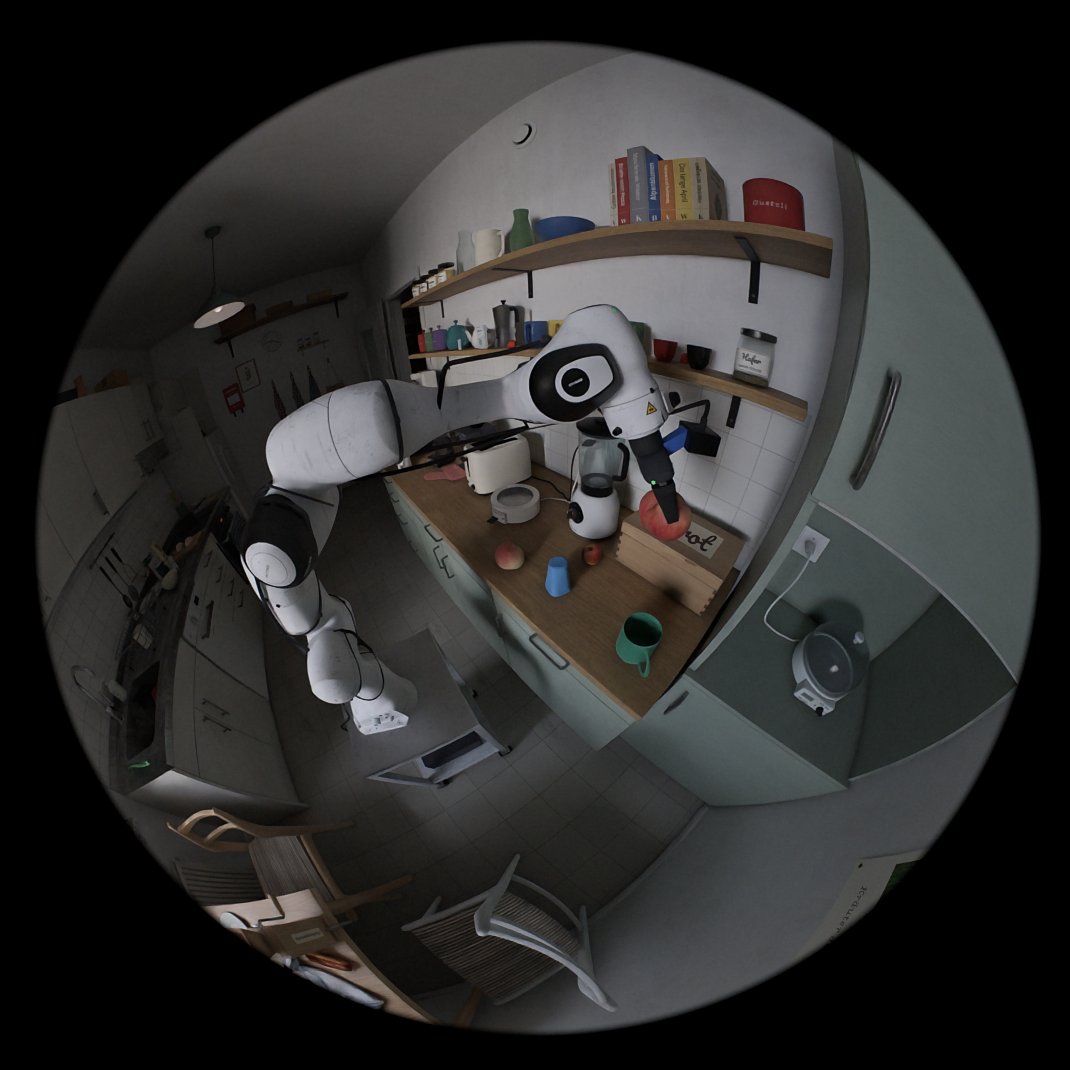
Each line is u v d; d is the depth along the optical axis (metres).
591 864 0.683
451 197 0.726
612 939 0.271
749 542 0.723
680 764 0.780
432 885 0.572
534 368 0.278
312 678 0.380
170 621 0.572
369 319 1.955
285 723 1.078
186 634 0.638
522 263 0.665
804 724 0.398
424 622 1.719
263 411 2.027
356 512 2.730
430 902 0.494
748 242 0.251
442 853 0.714
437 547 1.248
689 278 0.474
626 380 0.305
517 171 0.485
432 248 1.044
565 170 0.412
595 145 0.290
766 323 0.409
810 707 0.423
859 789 0.194
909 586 0.318
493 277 0.847
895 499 0.149
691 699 0.584
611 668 0.597
